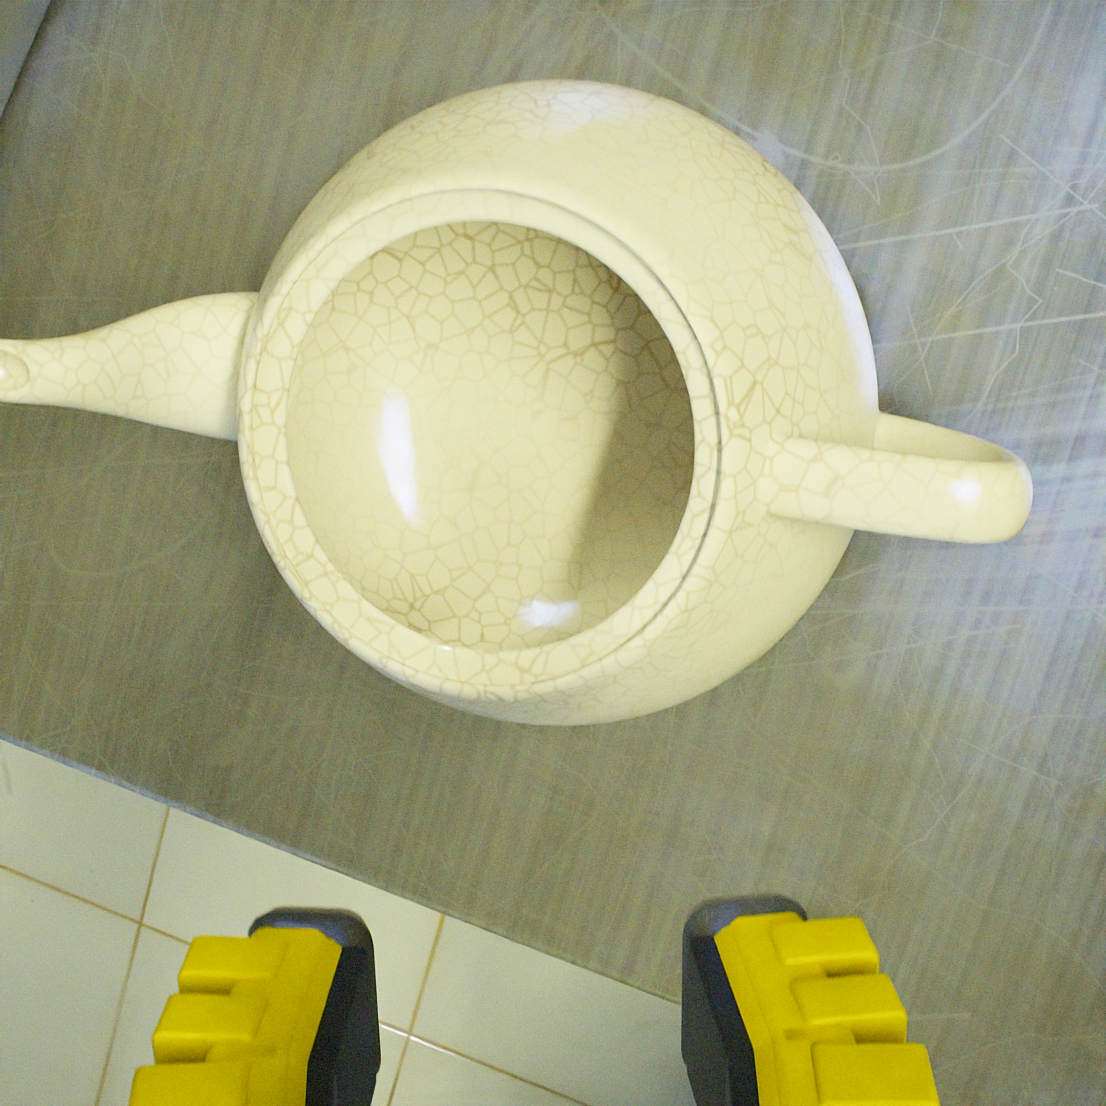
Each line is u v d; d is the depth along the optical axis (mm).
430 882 478
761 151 430
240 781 488
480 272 443
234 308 422
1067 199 415
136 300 475
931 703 439
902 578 437
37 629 496
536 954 1348
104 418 482
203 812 492
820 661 444
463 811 473
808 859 453
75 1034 1456
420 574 451
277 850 1387
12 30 456
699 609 370
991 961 445
